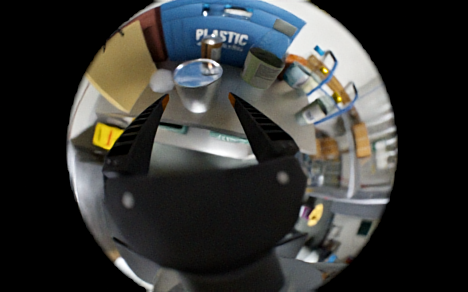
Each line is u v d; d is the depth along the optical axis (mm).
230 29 136
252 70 125
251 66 120
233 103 133
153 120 78
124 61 71
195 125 232
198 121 223
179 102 221
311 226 1169
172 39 144
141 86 186
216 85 167
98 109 131
